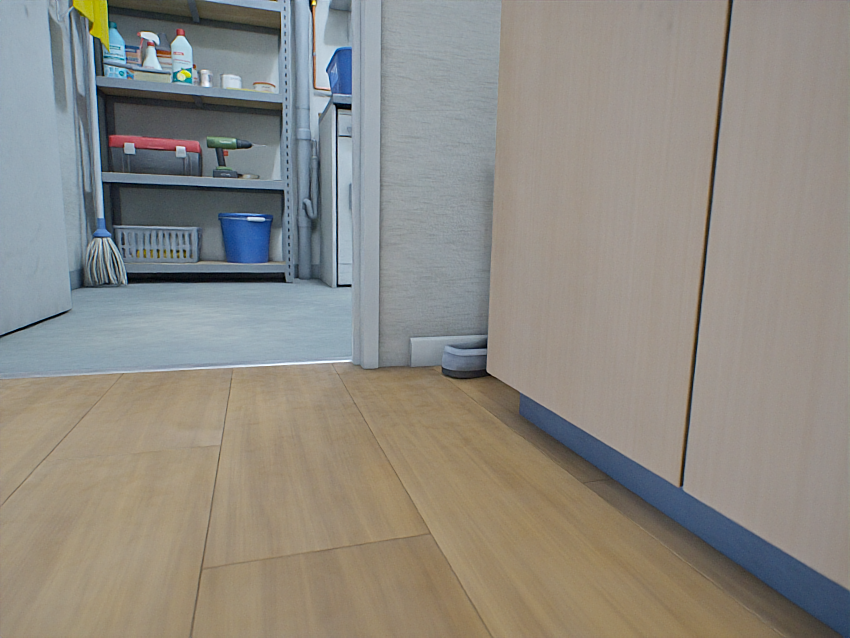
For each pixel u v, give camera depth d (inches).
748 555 17.01
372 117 38.74
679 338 16.99
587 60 21.23
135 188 111.05
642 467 21.62
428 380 38.77
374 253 40.34
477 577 16.49
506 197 28.36
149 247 102.89
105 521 19.18
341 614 14.76
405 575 16.51
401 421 30.13
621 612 15.08
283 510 20.21
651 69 17.86
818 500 12.88
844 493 12.30
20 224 54.21
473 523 19.58
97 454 24.86
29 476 22.51
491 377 39.97
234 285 103.80
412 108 39.97
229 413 30.84
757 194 14.22
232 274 119.42
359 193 40.78
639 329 18.76
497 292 29.73
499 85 28.79
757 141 14.18
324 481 22.64
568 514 20.37
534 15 25.07
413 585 16.04
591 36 20.94
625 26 19.03
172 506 20.32
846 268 12.13
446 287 43.02
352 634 14.03
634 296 18.96
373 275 40.58
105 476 22.66
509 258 28.21
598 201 20.79
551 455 25.86
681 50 16.59
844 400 12.25
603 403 20.84
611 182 20.01
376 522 19.51
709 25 15.56
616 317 19.94
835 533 12.52
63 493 21.14
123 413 30.45
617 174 19.67
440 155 41.18
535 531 19.14
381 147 39.73
